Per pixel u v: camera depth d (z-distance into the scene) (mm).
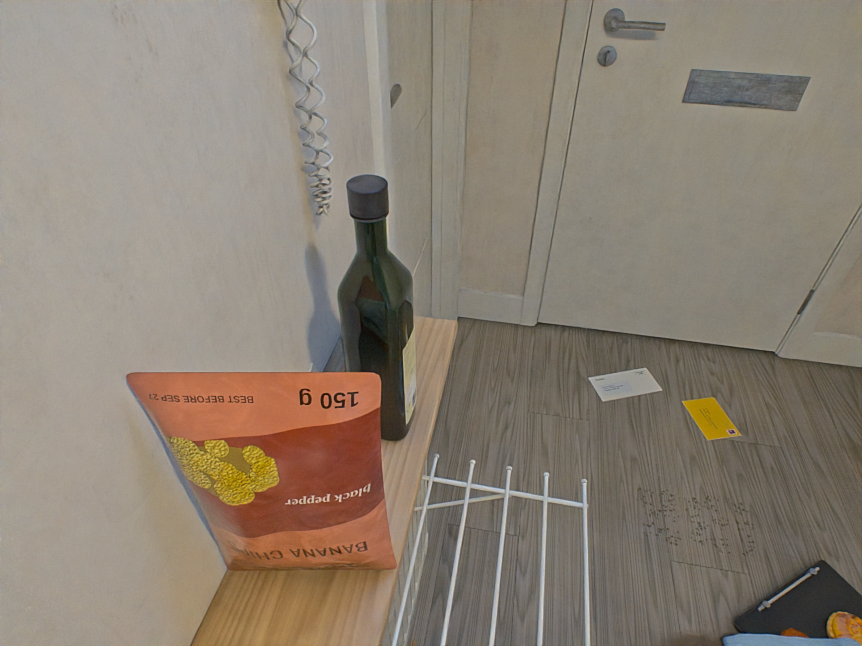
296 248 542
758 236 1686
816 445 1654
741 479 1559
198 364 396
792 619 1244
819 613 1255
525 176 1691
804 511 1486
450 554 1379
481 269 1948
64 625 298
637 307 1938
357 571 479
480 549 1390
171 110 331
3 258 236
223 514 377
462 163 1650
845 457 1623
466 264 1945
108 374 307
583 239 1800
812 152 1500
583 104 1524
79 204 272
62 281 268
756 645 1185
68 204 265
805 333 1863
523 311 2018
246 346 465
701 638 1238
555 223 1780
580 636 1238
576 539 1414
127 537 342
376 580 474
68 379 279
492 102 1563
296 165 518
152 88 312
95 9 266
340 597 462
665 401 1779
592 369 1886
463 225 1843
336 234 654
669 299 1893
